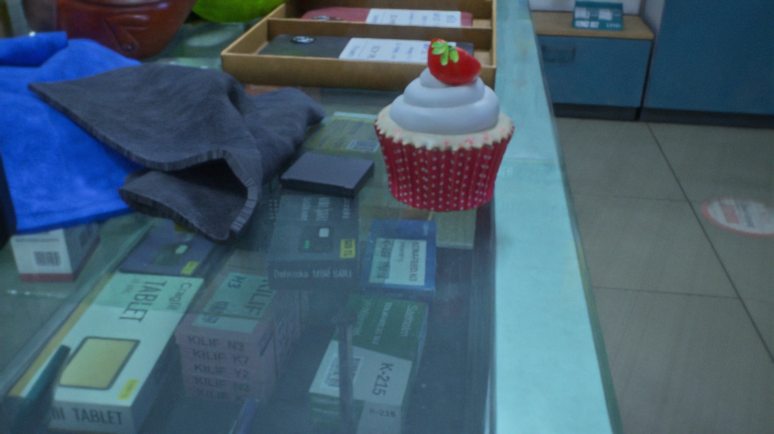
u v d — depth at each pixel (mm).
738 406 1604
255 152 355
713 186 2619
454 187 348
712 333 1840
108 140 363
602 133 3076
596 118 3232
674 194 2556
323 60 516
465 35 613
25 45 444
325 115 465
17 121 368
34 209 338
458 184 348
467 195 353
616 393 1638
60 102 376
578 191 2568
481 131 340
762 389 1655
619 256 2174
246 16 678
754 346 1795
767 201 2516
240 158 330
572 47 3044
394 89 519
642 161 2813
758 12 2884
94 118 373
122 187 334
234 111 380
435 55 339
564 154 2865
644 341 1808
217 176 353
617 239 2265
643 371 1706
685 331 1847
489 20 712
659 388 1654
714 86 3041
